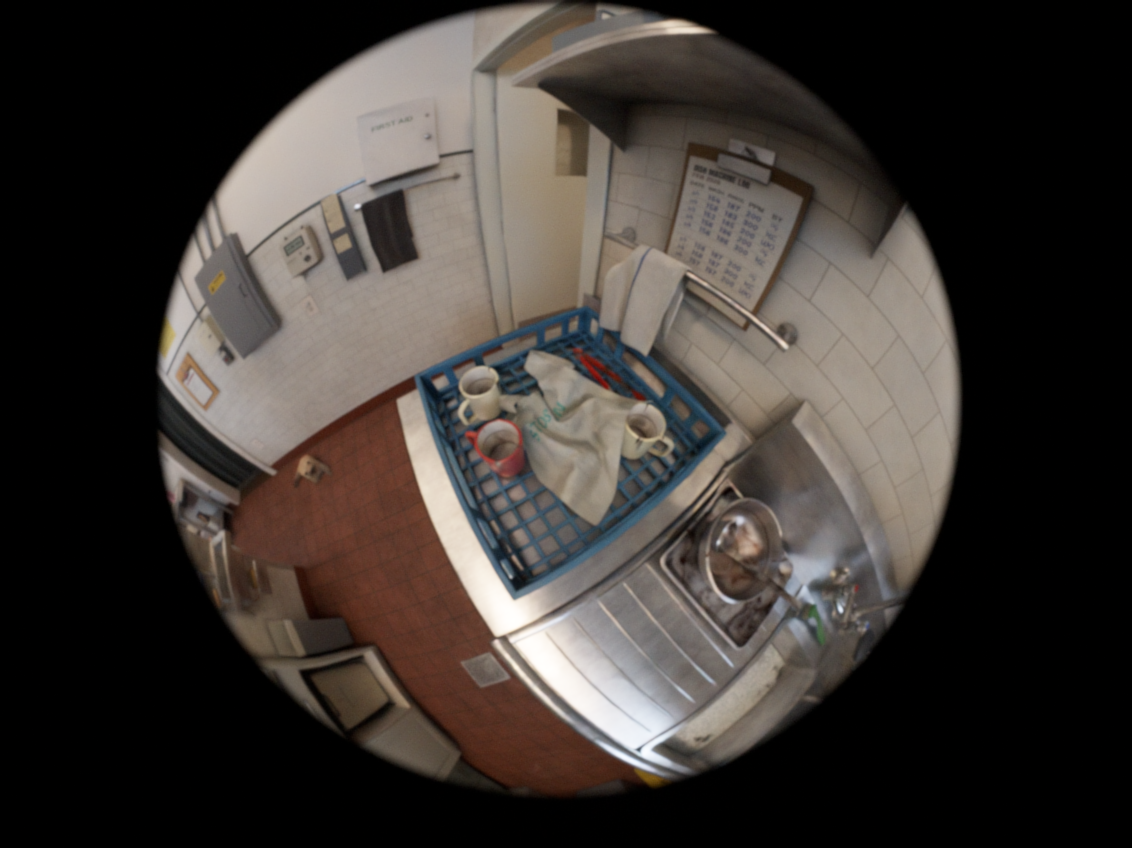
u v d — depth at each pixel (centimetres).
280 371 82.1
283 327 70.7
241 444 69.8
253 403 71.8
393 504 116.9
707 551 28.8
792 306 23.5
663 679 20.2
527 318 178.0
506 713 45.6
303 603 51.1
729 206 22.4
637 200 37.2
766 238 20.7
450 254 116.3
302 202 37.7
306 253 54.2
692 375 49.2
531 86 14.6
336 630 49.8
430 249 106.6
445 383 59.3
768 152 11.1
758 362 33.7
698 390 47.9
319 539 91.0
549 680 21.9
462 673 61.2
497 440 46.0
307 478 114.7
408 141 46.2
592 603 32.0
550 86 14.5
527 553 37.3
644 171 31.0
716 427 42.1
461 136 62.5
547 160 88.0
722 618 26.4
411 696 40.6
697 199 26.1
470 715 40.6
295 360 87.9
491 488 44.3
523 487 43.4
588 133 86.5
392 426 148.8
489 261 130.9
